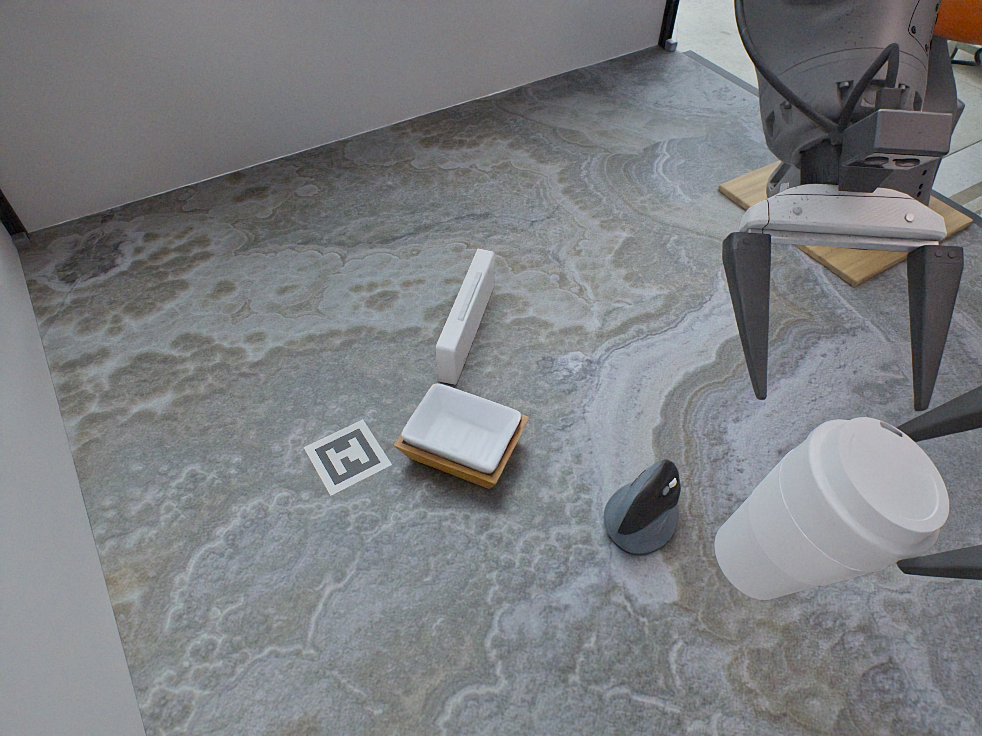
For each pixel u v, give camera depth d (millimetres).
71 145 1003
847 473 388
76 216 1074
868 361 897
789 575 441
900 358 901
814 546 410
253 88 1089
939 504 398
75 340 908
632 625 670
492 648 654
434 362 889
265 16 1028
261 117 1127
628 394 857
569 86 1366
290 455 794
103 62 956
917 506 392
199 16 981
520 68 1338
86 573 645
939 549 725
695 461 794
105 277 988
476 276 892
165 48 985
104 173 1054
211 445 802
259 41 1047
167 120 1052
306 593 687
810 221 446
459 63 1258
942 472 787
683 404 848
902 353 907
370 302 960
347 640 658
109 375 869
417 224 1075
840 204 448
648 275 1002
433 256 1025
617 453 800
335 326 929
